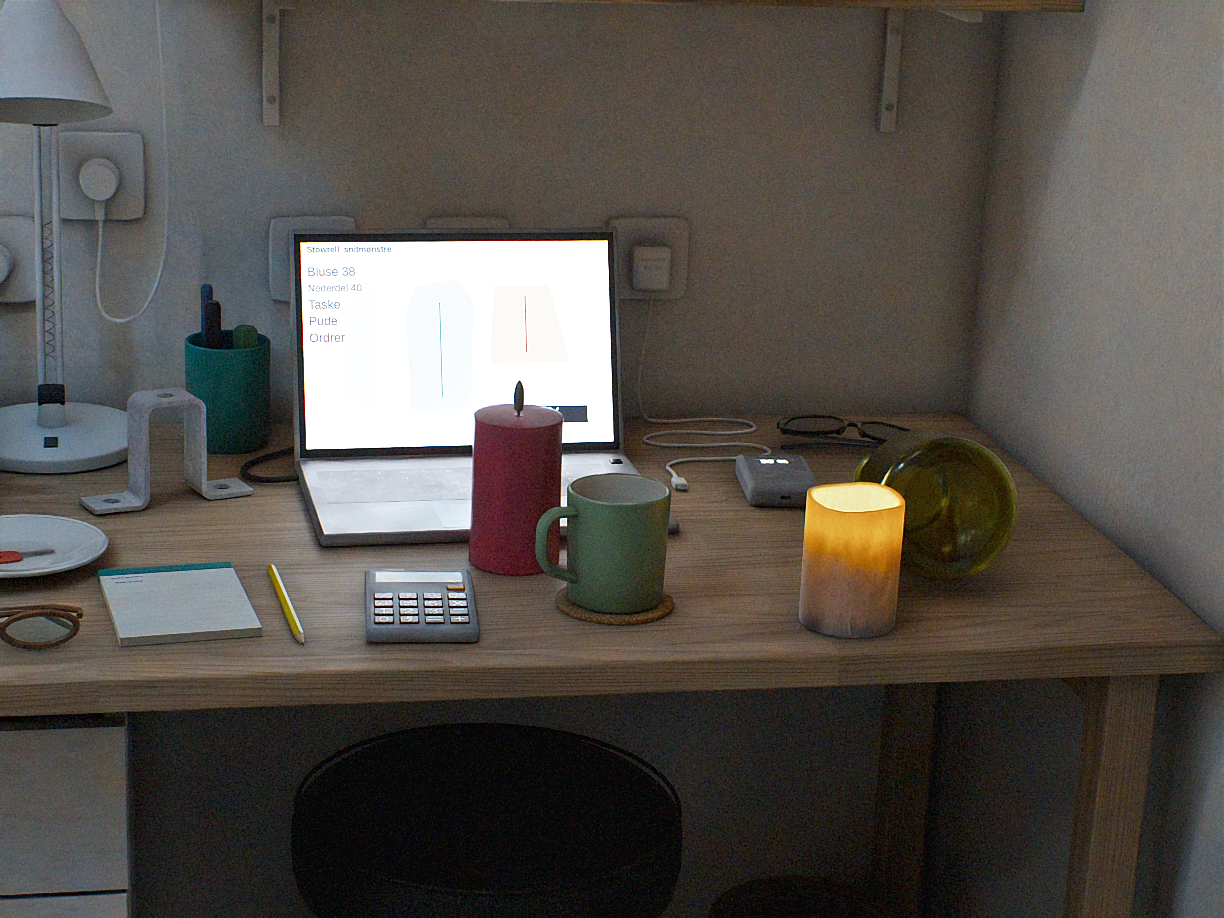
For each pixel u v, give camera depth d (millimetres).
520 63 2289
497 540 1931
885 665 1815
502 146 2310
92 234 2260
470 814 2030
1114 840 1957
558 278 2230
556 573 1840
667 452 2287
